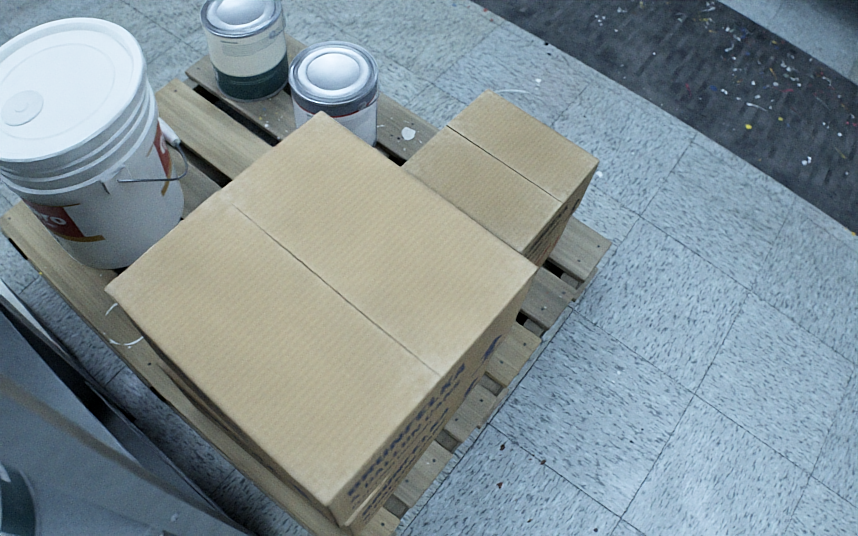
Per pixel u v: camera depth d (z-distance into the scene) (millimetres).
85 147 868
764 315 1390
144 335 728
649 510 1155
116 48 973
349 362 681
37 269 1255
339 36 1689
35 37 964
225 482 1109
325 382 667
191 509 614
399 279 735
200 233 737
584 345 1314
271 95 1402
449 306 725
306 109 1187
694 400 1275
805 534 1148
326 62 1211
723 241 1479
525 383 1262
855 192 1592
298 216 762
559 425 1226
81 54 961
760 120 1682
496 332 797
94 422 605
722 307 1390
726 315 1381
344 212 771
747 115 1685
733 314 1384
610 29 1796
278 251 737
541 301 1219
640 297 1382
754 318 1383
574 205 1101
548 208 989
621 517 1147
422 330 708
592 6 1841
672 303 1383
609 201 1502
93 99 916
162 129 1171
